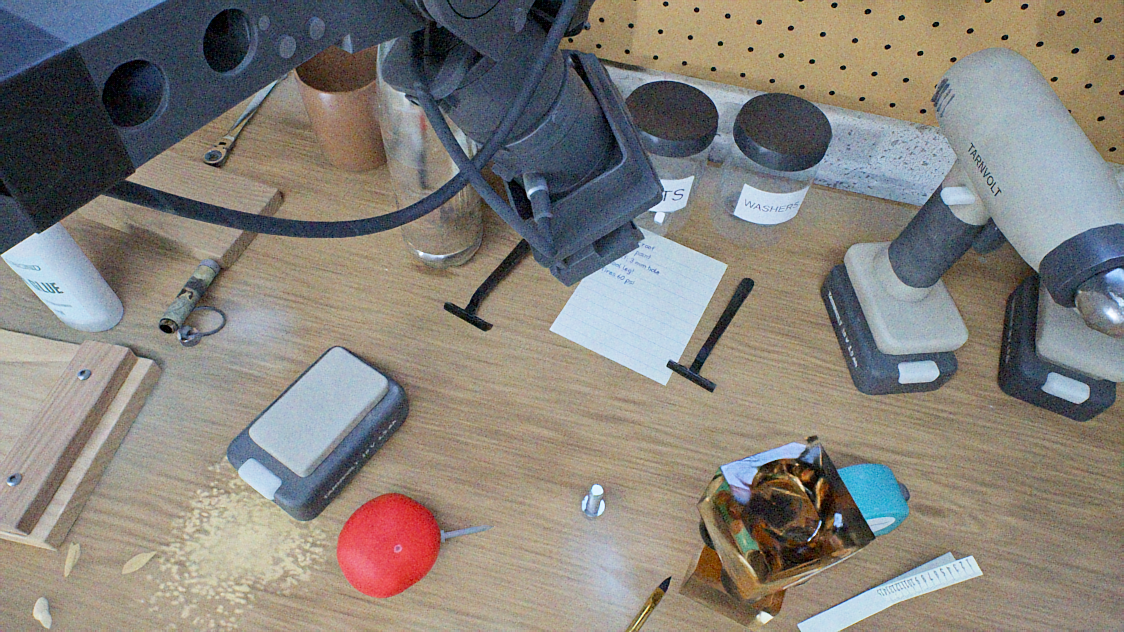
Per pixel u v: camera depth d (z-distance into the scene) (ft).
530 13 0.979
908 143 2.181
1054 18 1.718
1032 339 1.899
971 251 2.211
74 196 0.517
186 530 1.617
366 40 0.714
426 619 1.541
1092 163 1.285
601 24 2.027
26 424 1.673
